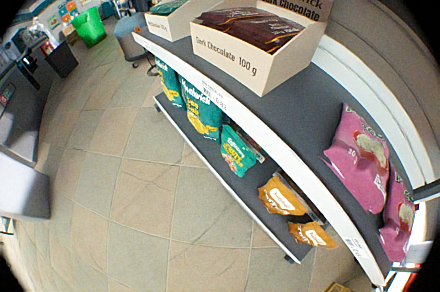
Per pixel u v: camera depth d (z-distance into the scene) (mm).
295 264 416
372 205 88
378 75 122
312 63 235
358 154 103
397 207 74
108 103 819
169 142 673
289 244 362
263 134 164
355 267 327
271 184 317
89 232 465
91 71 1082
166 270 426
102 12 3165
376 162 88
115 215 519
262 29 126
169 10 208
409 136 98
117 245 457
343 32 133
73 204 519
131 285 370
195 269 433
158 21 243
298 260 331
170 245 478
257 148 456
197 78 208
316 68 227
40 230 383
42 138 733
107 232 479
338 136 124
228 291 384
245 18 150
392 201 84
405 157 117
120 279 377
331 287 300
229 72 201
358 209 113
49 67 1139
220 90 180
